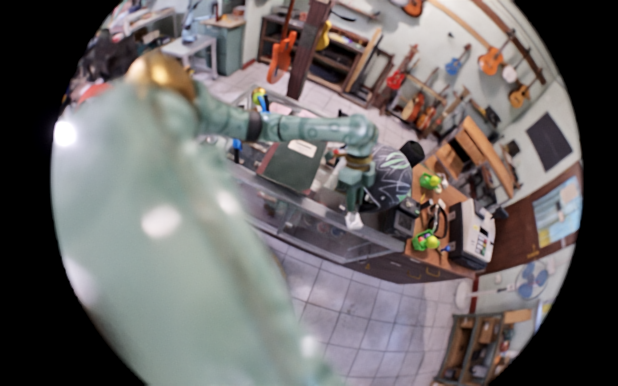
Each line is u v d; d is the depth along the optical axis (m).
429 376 1.067
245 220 0.141
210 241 0.068
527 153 1.590
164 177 0.058
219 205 0.133
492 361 0.610
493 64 1.453
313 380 0.089
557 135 0.986
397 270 1.051
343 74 2.825
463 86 1.928
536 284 0.748
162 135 0.086
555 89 0.925
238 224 0.135
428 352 1.239
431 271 0.889
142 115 0.064
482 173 2.187
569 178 0.765
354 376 1.025
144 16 1.033
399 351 1.216
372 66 2.532
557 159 0.990
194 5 1.088
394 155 0.596
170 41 1.713
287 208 0.796
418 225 0.827
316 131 0.430
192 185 0.094
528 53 0.968
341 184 0.470
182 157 0.117
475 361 0.861
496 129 2.285
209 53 1.881
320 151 0.820
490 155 1.477
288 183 0.704
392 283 1.558
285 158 0.751
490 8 0.937
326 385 0.090
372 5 1.736
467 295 1.596
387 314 1.395
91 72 1.156
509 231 1.607
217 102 0.277
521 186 1.609
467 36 1.487
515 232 1.490
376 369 1.088
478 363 0.844
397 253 0.798
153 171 0.053
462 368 0.939
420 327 1.382
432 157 2.243
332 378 0.095
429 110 2.482
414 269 0.937
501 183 1.388
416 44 1.792
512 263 1.339
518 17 0.728
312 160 0.785
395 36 2.003
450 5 1.263
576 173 0.645
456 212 0.875
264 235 1.459
